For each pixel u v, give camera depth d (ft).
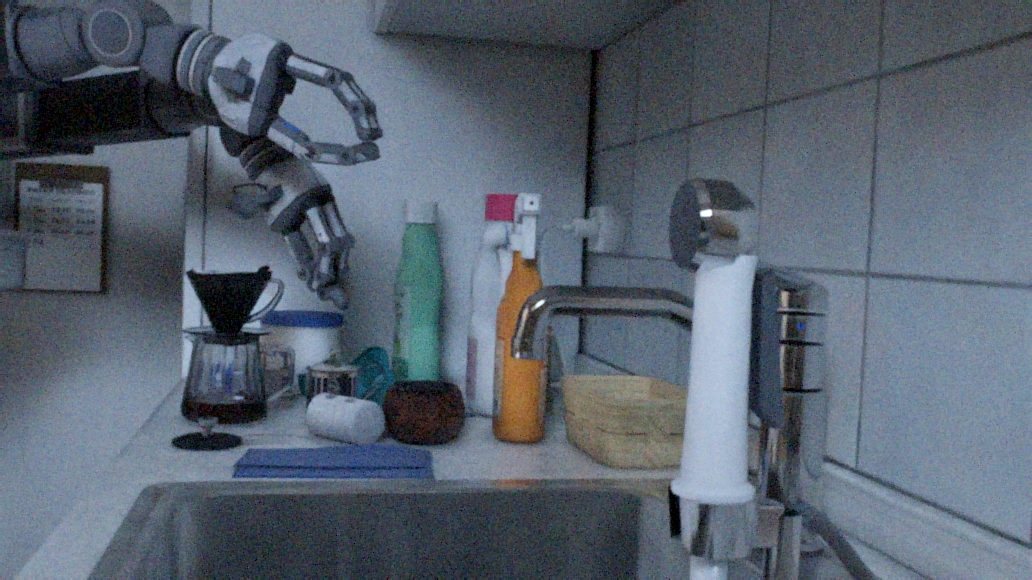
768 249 3.197
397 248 4.992
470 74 5.021
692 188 1.420
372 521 2.803
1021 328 2.064
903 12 2.512
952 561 2.160
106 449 6.626
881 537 2.424
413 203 4.610
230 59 3.000
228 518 2.719
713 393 1.431
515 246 3.650
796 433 2.341
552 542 2.912
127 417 6.643
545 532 2.908
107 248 6.561
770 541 1.479
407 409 3.402
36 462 6.541
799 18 3.046
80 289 6.490
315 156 3.062
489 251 4.183
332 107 4.890
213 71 3.013
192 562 2.653
